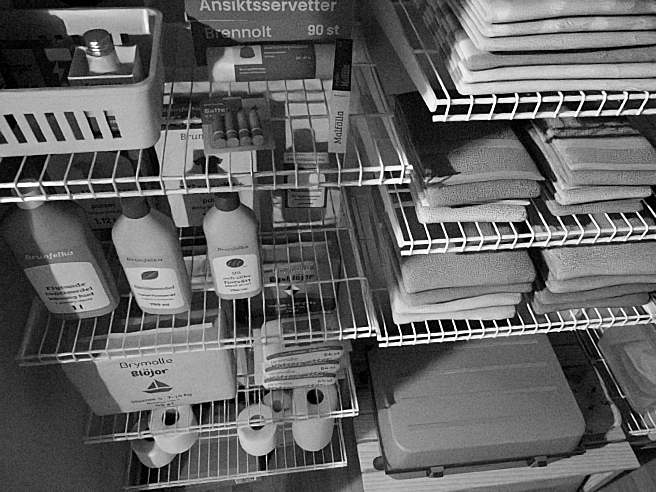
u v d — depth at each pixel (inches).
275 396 66.68
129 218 28.00
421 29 35.63
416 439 48.35
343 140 23.80
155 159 40.97
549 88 21.97
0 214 36.42
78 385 38.63
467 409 50.60
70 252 29.24
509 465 53.52
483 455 49.75
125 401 41.51
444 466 50.08
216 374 40.70
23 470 37.40
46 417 41.65
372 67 30.71
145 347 32.95
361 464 54.70
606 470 55.67
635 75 21.79
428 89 22.63
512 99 22.07
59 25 25.34
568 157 28.29
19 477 36.76
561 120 30.51
